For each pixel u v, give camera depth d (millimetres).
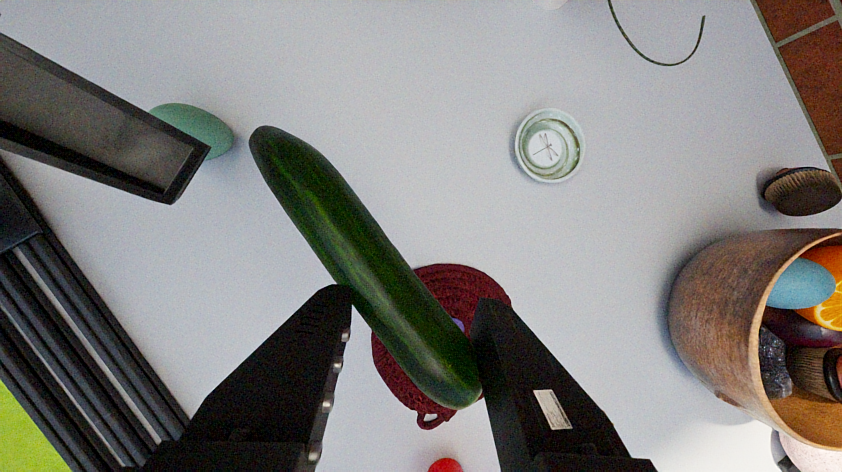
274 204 343
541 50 379
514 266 380
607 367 399
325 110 348
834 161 509
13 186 305
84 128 89
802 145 431
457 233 370
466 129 369
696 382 416
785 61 496
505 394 104
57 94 84
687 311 353
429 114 363
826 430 326
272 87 341
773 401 373
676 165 406
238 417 82
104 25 319
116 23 320
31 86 81
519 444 90
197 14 330
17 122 81
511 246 379
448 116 366
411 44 359
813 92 487
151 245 328
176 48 328
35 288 311
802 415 349
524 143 369
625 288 400
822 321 324
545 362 115
